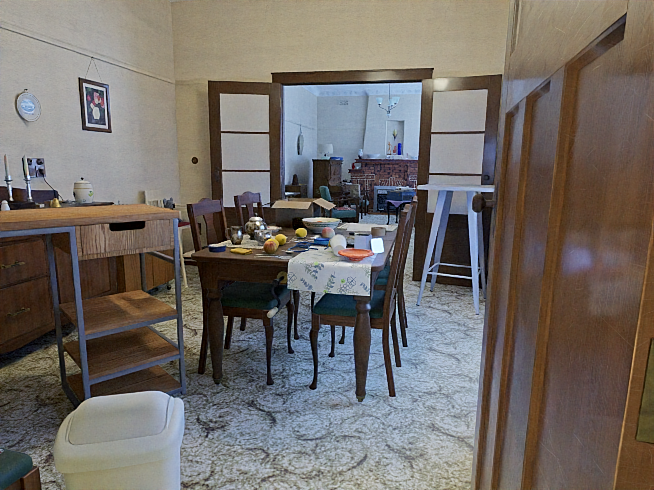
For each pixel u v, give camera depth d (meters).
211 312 2.313
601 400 0.400
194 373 2.575
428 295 4.195
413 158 10.842
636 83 0.365
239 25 4.685
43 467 1.768
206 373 2.578
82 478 1.194
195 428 2.042
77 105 3.593
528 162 0.868
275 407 2.228
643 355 0.341
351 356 2.834
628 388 0.348
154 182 4.671
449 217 4.438
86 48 3.629
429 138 4.392
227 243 2.519
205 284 2.284
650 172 0.331
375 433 2.023
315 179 9.360
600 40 0.466
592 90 0.513
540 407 0.666
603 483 0.385
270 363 2.459
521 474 0.712
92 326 2.008
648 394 0.342
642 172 0.345
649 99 0.340
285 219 3.226
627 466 0.359
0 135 2.957
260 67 4.718
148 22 4.437
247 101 4.638
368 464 1.813
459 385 2.478
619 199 0.386
